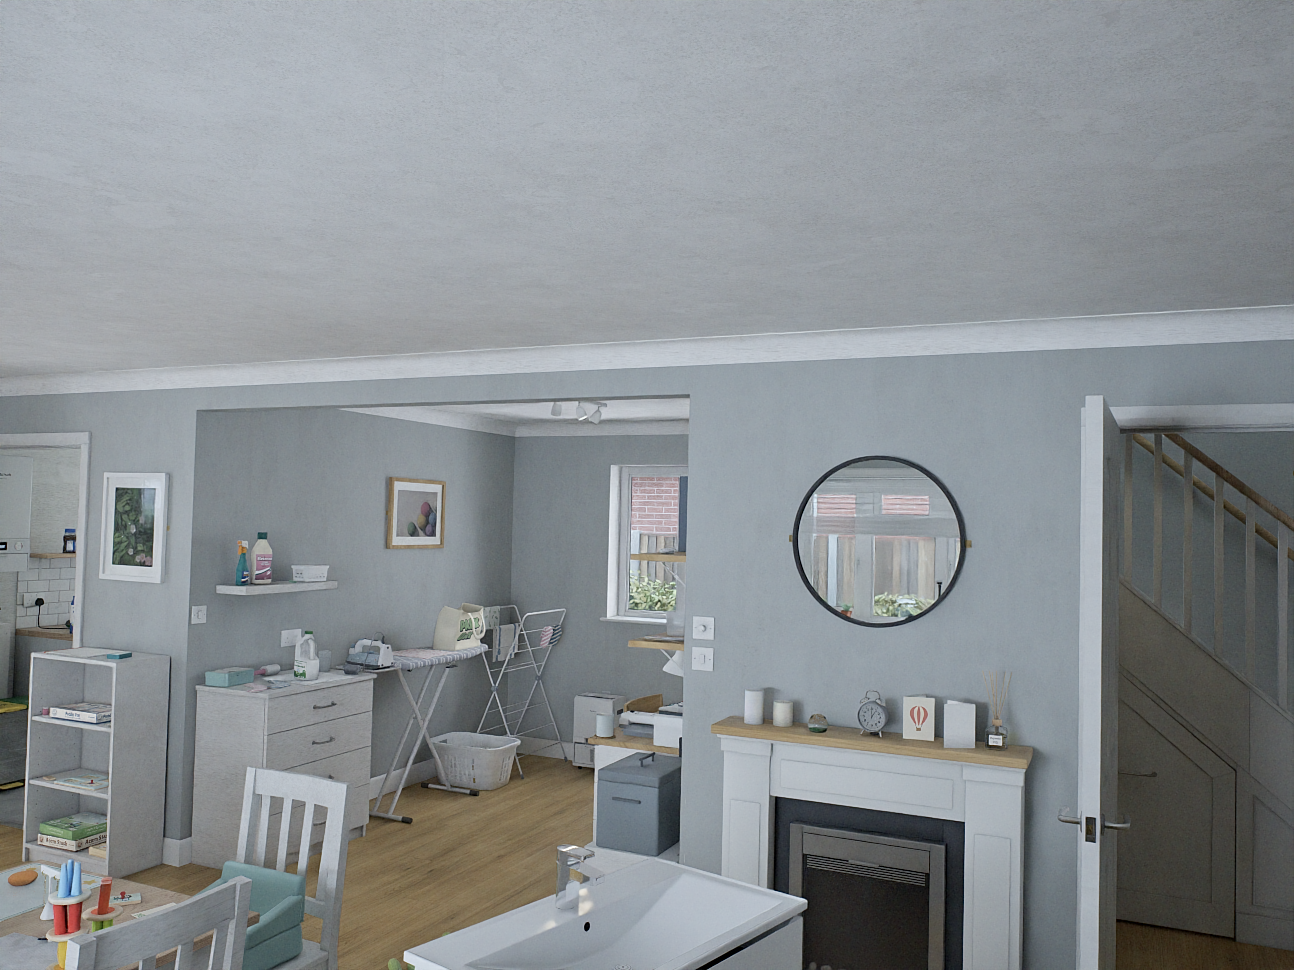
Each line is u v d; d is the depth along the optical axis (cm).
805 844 360.1
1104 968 277.0
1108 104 167.2
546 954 218.4
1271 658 513.1
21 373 541.6
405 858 519.4
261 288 321.3
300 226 250.4
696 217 235.5
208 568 515.6
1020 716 343.8
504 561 761.2
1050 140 183.4
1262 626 515.4
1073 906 334.5
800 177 206.5
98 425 537.6
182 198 229.9
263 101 174.3
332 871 301.7
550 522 757.5
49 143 196.7
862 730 352.8
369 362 459.7
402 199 227.1
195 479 508.1
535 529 762.6
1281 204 215.4
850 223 237.2
